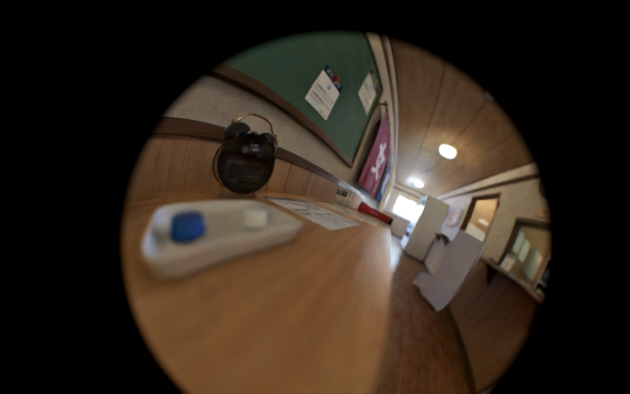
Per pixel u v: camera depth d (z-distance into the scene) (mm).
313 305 58
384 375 482
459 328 845
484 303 676
